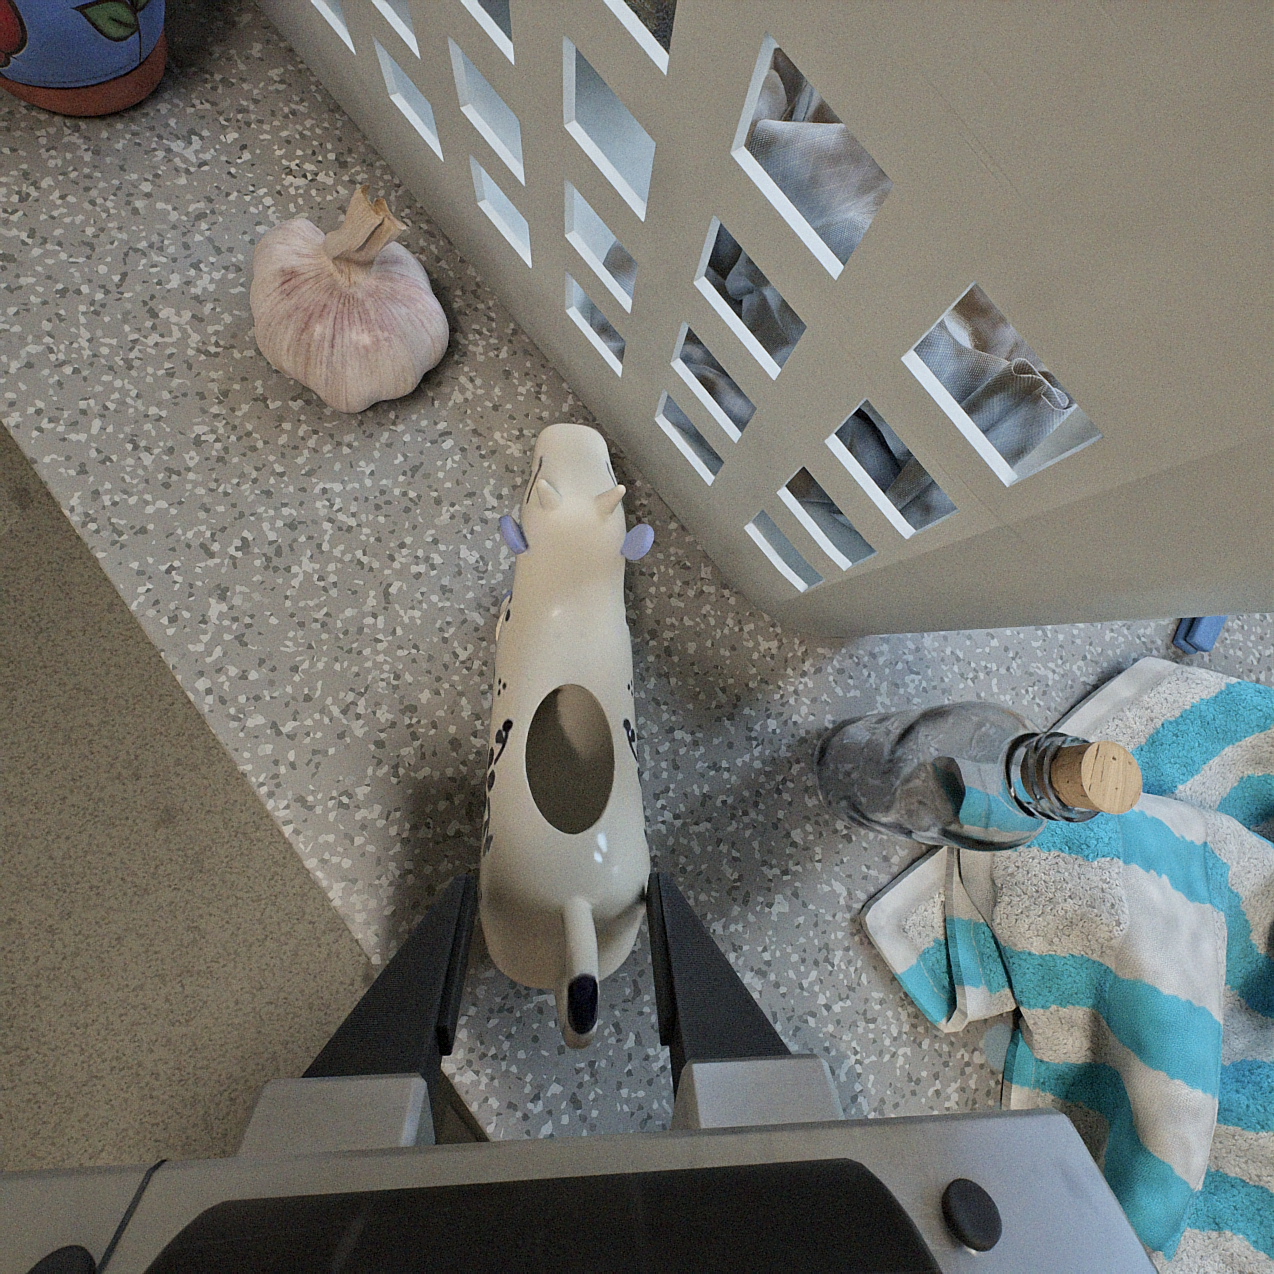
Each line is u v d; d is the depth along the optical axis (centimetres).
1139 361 7.1
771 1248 5.5
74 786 93.2
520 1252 5.4
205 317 21.1
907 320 9.3
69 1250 6.1
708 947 12.2
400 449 21.6
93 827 92.7
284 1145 8.6
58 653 95.9
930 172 7.6
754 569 20.3
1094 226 6.6
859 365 10.7
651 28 24.2
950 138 7.2
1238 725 24.0
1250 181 5.5
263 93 23.0
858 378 10.9
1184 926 19.4
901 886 22.0
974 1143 7.8
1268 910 23.6
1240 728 24.0
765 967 20.9
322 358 18.4
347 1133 8.8
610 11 10.0
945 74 6.8
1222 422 6.9
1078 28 5.7
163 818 94.8
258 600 19.8
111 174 21.3
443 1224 5.6
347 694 19.8
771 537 23.6
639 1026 19.8
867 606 16.8
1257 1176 21.1
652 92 10.4
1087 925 19.4
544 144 14.0
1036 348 8.0
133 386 20.2
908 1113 21.0
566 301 18.5
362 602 20.4
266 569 20.0
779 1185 6.2
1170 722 24.3
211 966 92.6
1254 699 24.0
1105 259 6.8
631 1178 6.4
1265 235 5.6
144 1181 6.8
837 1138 7.7
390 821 19.4
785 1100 9.6
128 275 20.8
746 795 21.9
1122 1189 18.0
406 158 21.2
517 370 23.1
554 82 12.3
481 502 21.9
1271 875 23.0
